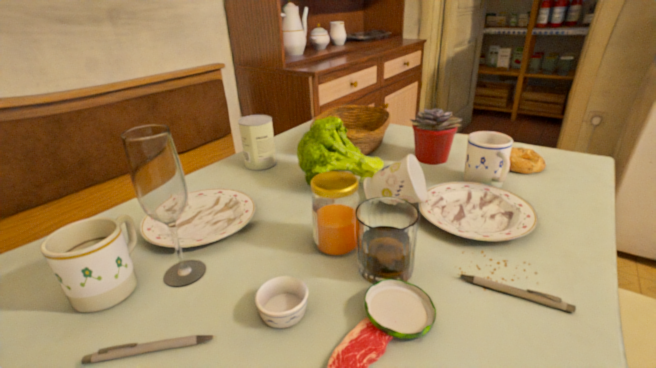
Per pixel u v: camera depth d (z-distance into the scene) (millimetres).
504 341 409
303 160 710
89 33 1097
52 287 515
